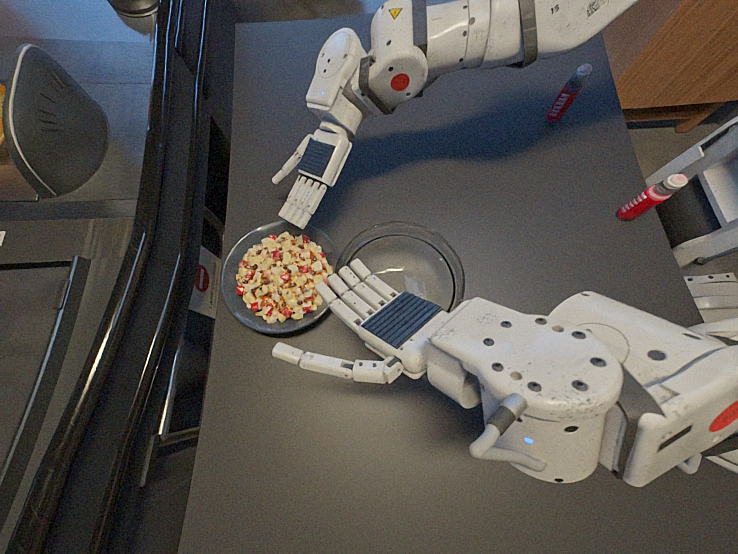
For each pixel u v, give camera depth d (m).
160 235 0.653
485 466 0.561
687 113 1.524
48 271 0.616
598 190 0.710
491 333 0.251
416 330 0.329
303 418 0.601
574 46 0.474
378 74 0.491
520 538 0.532
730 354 0.221
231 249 0.655
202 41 0.897
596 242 0.674
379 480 0.563
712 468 0.552
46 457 0.497
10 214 0.658
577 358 0.219
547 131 0.765
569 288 0.648
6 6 0.834
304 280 0.610
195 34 0.880
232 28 1.252
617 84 1.365
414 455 0.571
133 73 0.758
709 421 0.226
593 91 0.788
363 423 0.592
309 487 0.567
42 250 0.631
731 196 0.661
